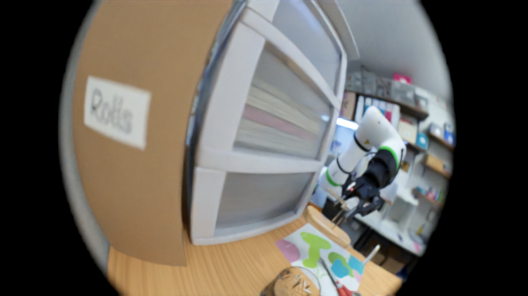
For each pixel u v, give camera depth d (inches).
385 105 30.41
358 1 14.31
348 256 6.70
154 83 2.41
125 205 2.09
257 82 8.01
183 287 2.53
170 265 3.52
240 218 9.79
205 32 2.79
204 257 5.79
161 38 2.12
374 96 35.65
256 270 6.06
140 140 2.44
